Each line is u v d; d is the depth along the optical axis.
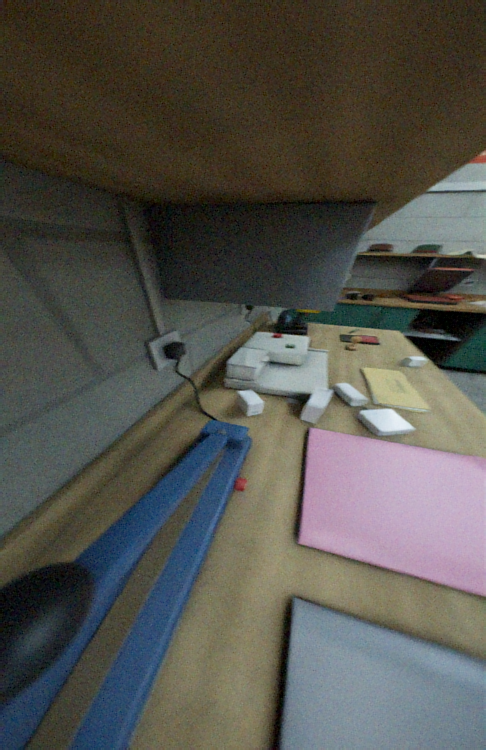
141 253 0.275
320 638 0.197
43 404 0.227
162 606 0.197
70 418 0.263
